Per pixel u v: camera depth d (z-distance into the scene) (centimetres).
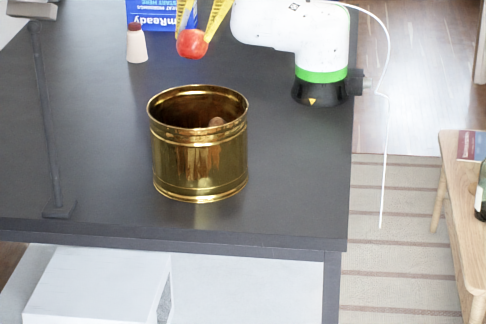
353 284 295.1
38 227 181.3
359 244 315.2
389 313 281.7
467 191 266.5
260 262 269.0
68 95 232.2
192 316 247.2
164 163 183.4
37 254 274.3
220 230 175.9
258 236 175.2
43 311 218.8
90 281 229.1
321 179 192.7
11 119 220.3
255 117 219.4
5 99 230.6
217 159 180.9
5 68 248.3
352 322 278.1
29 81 240.3
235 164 184.6
